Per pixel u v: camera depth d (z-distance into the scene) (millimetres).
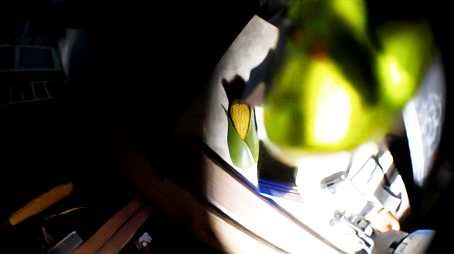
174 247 1883
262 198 306
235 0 913
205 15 1000
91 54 1396
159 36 1135
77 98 385
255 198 299
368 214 244
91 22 1290
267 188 251
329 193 272
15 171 884
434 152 140
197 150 304
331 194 256
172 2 1023
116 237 281
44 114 1262
